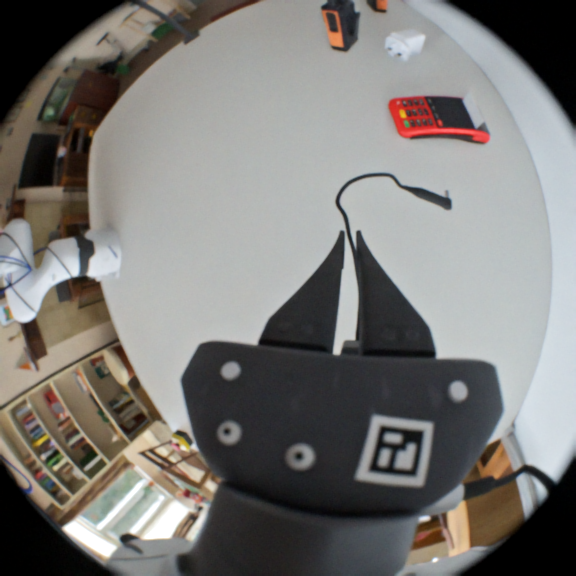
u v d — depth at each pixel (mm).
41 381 595
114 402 1170
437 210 231
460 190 208
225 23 175
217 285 373
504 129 121
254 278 346
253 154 289
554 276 142
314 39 175
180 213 359
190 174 331
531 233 163
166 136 323
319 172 270
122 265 466
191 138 309
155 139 333
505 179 163
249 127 276
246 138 283
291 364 53
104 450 897
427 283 264
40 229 649
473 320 247
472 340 254
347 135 240
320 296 86
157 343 492
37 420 378
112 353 1026
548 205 116
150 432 1481
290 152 272
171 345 471
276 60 215
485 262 220
